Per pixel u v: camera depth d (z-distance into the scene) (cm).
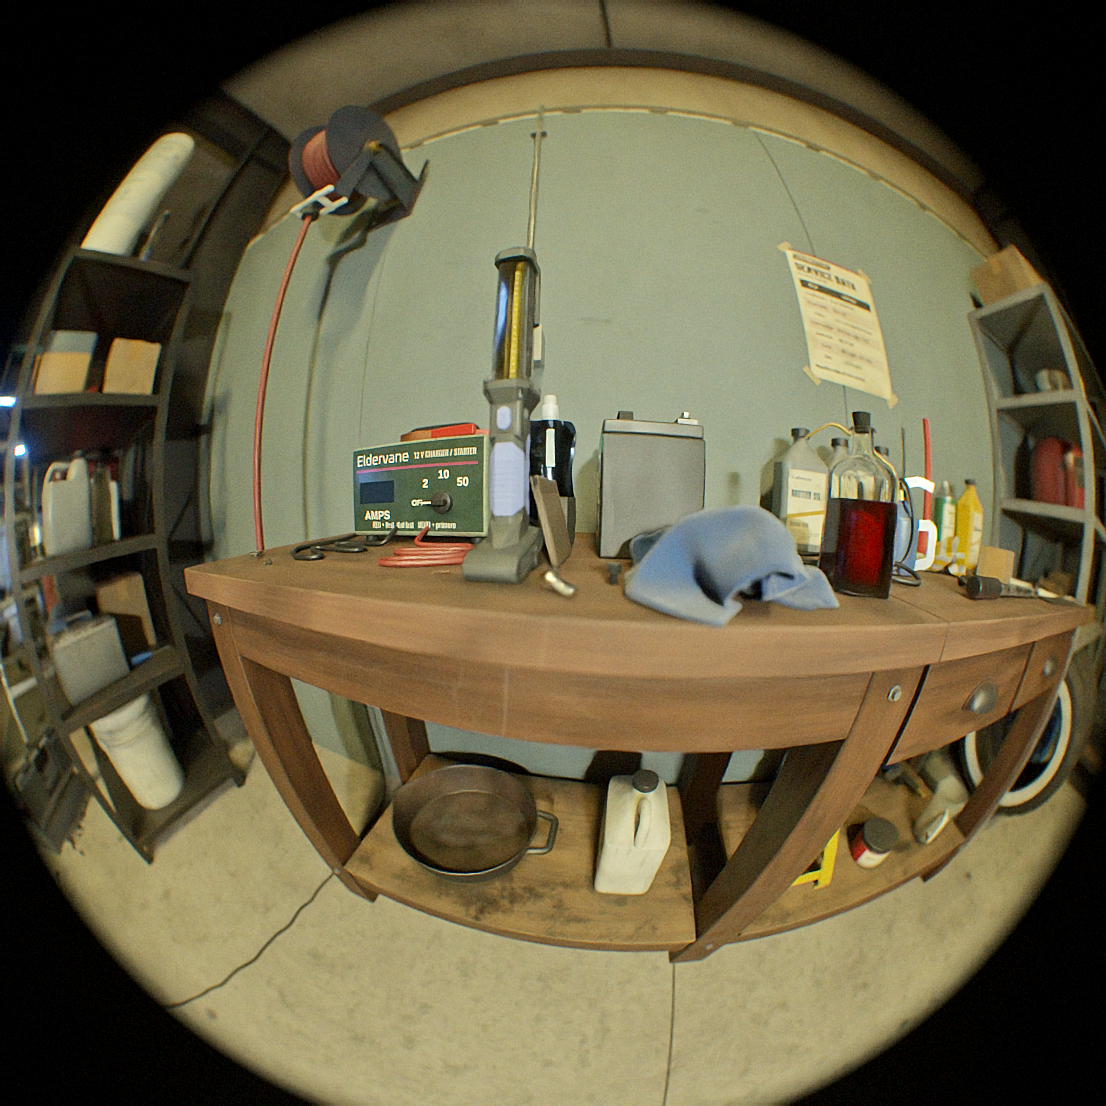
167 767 45.9
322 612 24.0
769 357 55.4
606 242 55.4
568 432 59.4
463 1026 20.5
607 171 48.3
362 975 27.4
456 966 37.1
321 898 45.4
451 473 47.6
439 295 64.9
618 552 39.9
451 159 51.8
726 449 62.1
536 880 50.5
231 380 82.2
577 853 57.8
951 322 32.7
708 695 22.7
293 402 78.1
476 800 72.5
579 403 65.8
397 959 35.3
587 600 23.8
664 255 54.0
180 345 65.3
